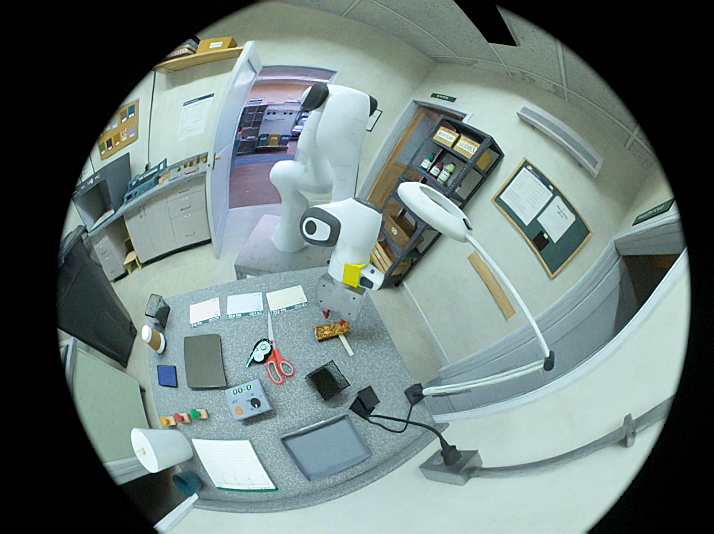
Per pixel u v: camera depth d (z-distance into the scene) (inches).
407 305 78.66
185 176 20.38
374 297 73.41
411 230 67.87
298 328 20.15
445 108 37.32
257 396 12.51
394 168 84.37
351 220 13.24
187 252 43.73
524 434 6.97
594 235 14.16
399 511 5.34
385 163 80.24
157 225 21.97
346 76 27.04
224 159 32.00
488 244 46.51
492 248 45.70
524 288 39.12
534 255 34.53
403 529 3.01
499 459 6.40
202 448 5.90
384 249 83.25
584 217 15.76
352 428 15.65
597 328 14.76
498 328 48.00
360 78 29.72
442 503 4.80
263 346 16.52
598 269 13.98
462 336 60.10
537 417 7.47
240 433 10.41
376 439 16.18
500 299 45.89
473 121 31.79
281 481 8.86
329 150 11.34
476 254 50.17
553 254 28.87
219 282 47.43
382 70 25.87
